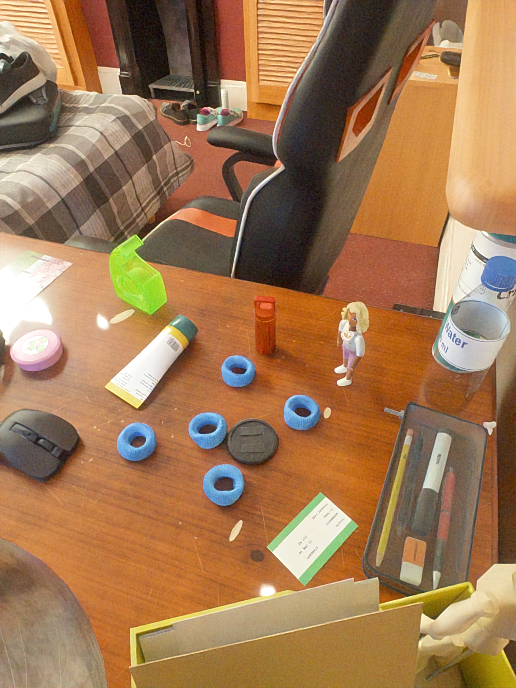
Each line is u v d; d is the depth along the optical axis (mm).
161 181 1949
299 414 615
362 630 268
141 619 459
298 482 552
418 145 1807
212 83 3003
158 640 281
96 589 477
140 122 1819
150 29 3050
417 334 708
